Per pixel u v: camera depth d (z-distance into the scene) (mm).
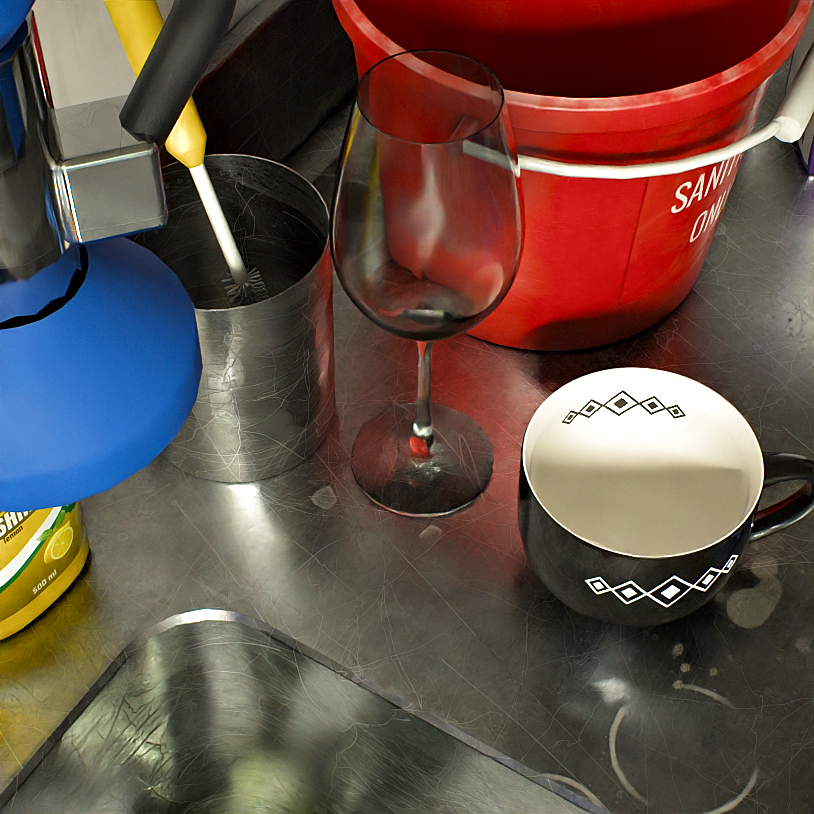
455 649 729
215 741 822
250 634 746
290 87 903
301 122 931
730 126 742
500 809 725
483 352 842
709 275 878
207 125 842
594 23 897
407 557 761
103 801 766
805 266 882
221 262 805
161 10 792
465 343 846
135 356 297
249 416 749
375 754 758
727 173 783
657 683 718
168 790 826
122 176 277
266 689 777
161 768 809
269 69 874
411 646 730
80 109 280
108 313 295
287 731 795
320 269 713
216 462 775
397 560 759
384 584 751
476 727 704
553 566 698
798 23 722
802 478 710
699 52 865
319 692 748
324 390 777
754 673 721
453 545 765
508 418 814
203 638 755
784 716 707
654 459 766
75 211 279
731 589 749
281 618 739
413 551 763
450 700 712
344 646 730
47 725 704
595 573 681
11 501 294
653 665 724
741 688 716
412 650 728
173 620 741
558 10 896
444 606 743
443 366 836
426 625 737
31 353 287
